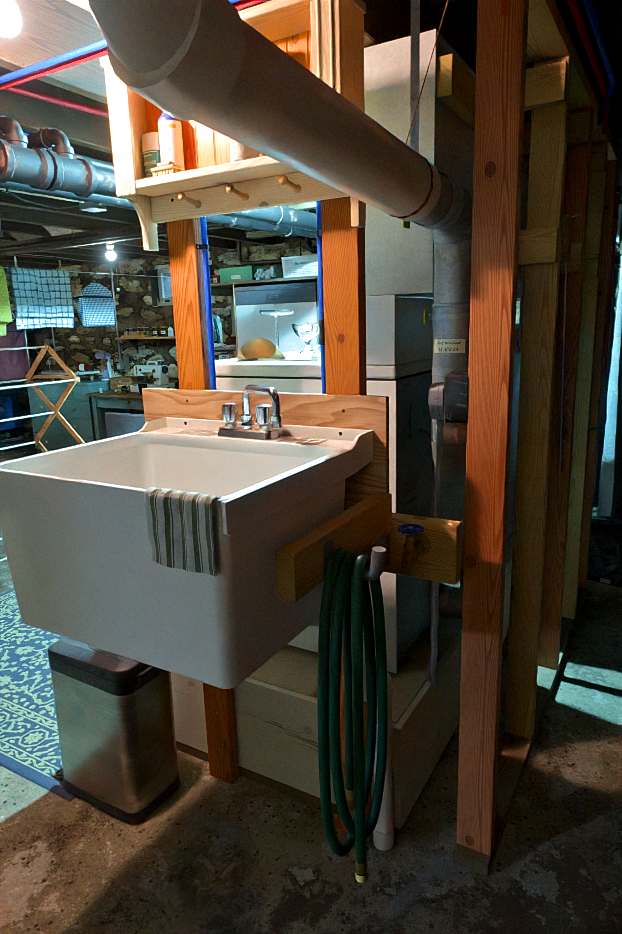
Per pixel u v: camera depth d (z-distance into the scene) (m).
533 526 1.880
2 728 2.228
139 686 1.716
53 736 2.175
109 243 4.591
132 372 6.688
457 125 1.721
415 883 1.570
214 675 1.069
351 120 0.865
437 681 1.868
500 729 2.144
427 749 1.840
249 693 1.866
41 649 2.770
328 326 1.431
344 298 1.397
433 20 1.887
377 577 1.120
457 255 1.427
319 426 1.478
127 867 1.644
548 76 1.583
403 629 1.863
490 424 1.364
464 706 1.542
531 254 1.690
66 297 4.096
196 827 1.768
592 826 1.727
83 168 2.026
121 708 1.699
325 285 1.413
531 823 1.744
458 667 2.060
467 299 1.451
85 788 1.861
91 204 3.366
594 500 4.320
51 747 2.118
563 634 2.689
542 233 1.666
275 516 1.107
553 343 1.746
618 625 2.829
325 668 1.132
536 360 1.777
